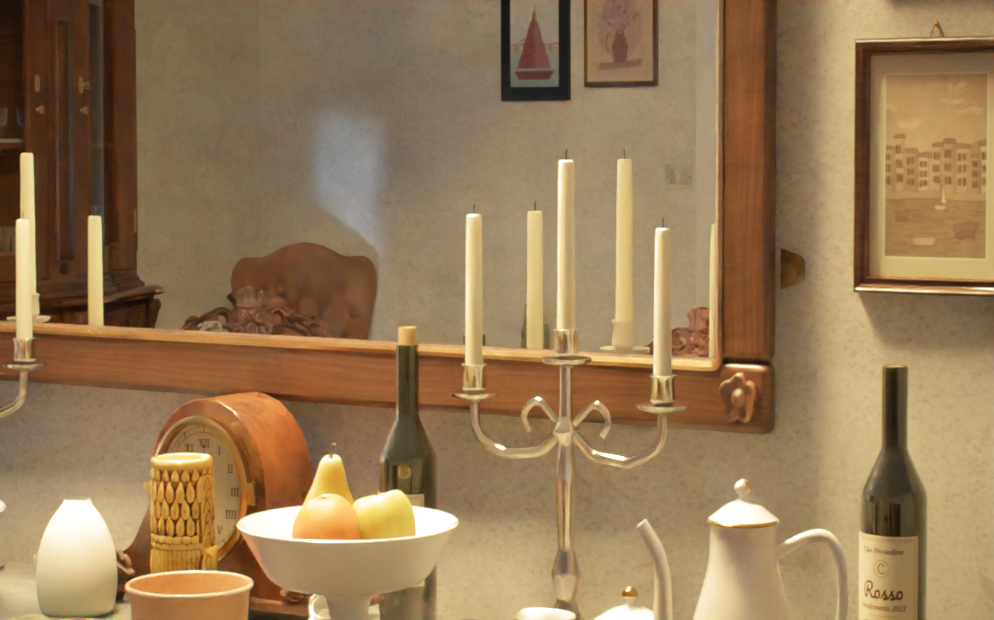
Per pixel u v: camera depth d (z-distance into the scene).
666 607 2.352
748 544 2.308
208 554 2.818
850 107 2.616
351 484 3.002
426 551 2.482
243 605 2.645
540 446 2.734
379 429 2.975
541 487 2.852
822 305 2.645
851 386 2.631
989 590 2.557
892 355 2.603
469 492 2.908
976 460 2.558
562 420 2.711
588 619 2.826
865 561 2.491
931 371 2.580
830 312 2.640
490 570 2.897
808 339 2.656
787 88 2.655
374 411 2.978
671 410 2.623
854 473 2.634
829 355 2.644
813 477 2.661
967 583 2.570
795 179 2.655
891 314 2.602
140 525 2.988
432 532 2.605
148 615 2.609
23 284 3.147
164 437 2.935
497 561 2.891
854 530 2.637
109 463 3.216
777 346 2.677
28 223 3.150
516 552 2.875
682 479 2.750
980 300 2.547
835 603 2.654
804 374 2.661
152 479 2.826
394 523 2.520
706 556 2.738
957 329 2.562
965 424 2.562
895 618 2.473
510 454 2.755
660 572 2.352
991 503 2.551
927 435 2.586
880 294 2.608
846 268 2.628
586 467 2.817
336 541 2.425
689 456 2.743
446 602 2.933
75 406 3.244
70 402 3.248
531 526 2.862
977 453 2.557
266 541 2.460
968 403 2.559
